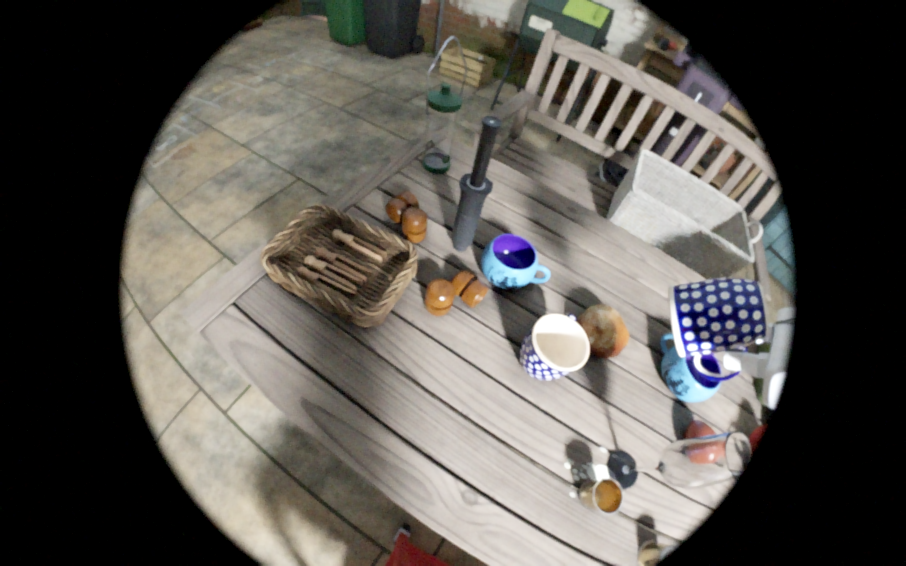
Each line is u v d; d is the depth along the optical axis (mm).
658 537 372
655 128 1138
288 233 509
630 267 662
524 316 547
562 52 1134
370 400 427
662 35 1861
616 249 688
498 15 2459
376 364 457
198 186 1531
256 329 454
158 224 1346
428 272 566
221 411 983
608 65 1082
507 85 2828
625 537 371
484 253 551
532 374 455
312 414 403
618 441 449
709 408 502
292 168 1704
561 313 564
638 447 447
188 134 1769
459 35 2772
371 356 462
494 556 344
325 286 484
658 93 1050
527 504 384
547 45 1137
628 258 678
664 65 1702
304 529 840
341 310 460
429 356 478
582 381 496
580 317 525
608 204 1264
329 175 1715
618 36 2105
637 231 1164
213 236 1365
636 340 567
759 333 255
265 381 415
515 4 2319
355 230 561
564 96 2703
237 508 824
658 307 613
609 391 493
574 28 1739
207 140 1751
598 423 460
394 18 2425
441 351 486
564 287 599
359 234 569
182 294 1180
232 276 494
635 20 1933
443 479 388
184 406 958
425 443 408
